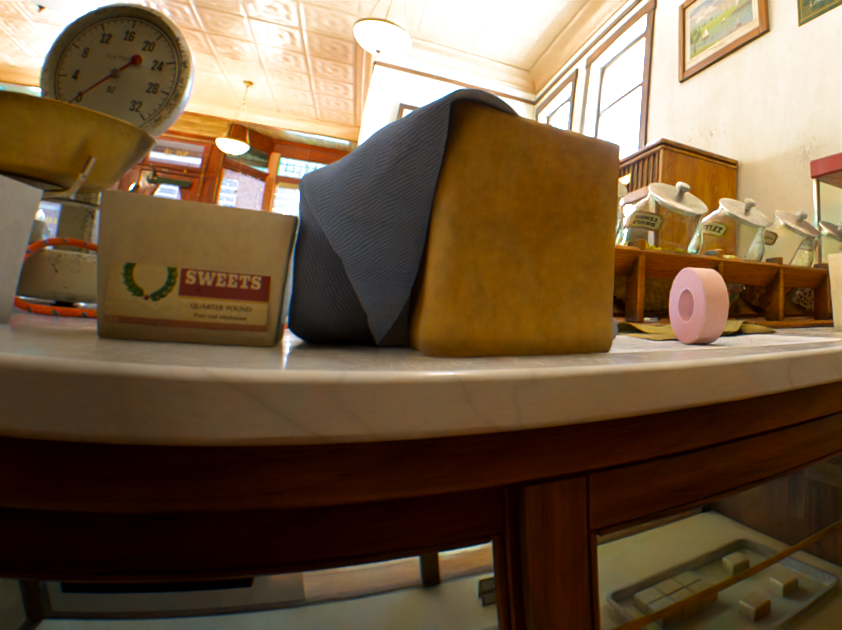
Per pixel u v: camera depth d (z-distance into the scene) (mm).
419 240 240
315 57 4371
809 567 691
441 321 227
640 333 573
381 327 245
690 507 277
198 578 118
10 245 107
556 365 224
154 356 118
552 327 276
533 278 271
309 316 221
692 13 2878
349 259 212
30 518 73
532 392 203
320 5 3541
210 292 174
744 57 2480
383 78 4227
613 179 321
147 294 150
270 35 3817
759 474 319
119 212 141
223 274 180
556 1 3966
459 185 242
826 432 378
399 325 270
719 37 2647
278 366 143
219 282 178
